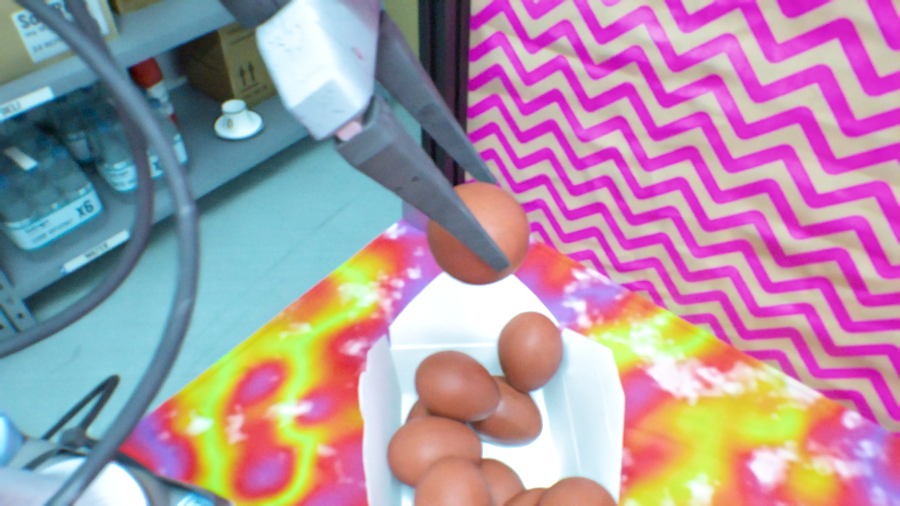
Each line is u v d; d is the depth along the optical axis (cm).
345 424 66.4
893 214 54.6
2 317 155.4
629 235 73.9
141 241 29.8
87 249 163.8
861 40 49.2
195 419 66.7
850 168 54.7
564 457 60.8
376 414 54.4
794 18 51.2
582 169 73.0
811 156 56.2
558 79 68.4
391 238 84.2
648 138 65.4
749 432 66.3
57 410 149.6
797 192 58.7
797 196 58.9
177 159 23.8
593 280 79.7
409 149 30.2
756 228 63.3
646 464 63.8
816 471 63.6
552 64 67.8
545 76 69.2
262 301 171.2
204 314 168.2
